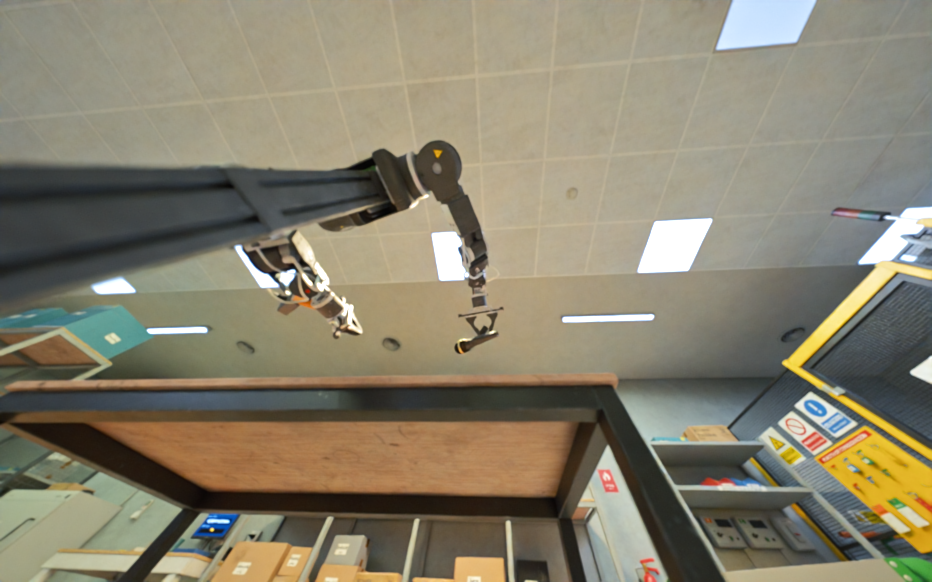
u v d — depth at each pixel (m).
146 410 0.412
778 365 3.264
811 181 2.034
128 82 1.820
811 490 1.875
